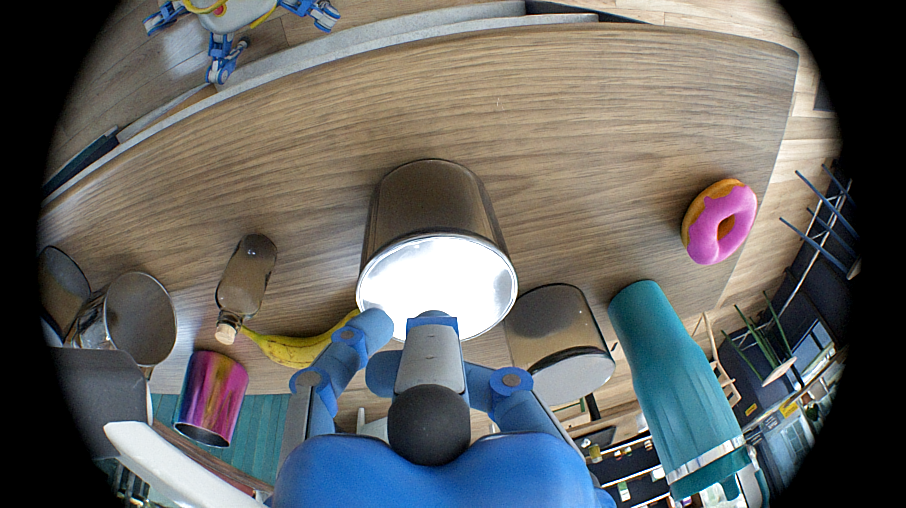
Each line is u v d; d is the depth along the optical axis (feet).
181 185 0.797
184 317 1.144
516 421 0.371
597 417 6.099
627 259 1.156
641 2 3.268
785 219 6.045
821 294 6.107
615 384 9.942
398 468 0.195
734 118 0.808
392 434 0.218
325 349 0.495
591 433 5.473
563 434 0.345
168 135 0.701
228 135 0.736
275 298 1.113
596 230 1.053
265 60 3.114
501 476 0.184
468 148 0.843
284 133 0.760
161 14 2.181
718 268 1.270
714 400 0.807
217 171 0.792
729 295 7.695
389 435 0.222
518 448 0.201
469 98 0.760
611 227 1.051
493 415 0.430
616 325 1.238
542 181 0.922
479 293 0.721
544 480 0.180
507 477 0.183
